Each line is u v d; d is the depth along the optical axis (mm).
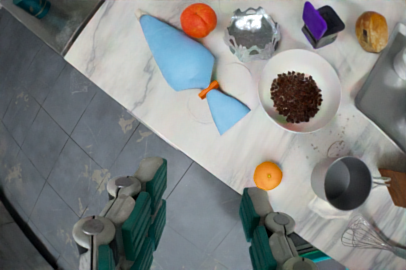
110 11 639
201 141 559
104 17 641
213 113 538
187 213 1432
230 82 559
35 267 1309
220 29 575
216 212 1404
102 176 1549
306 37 527
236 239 1369
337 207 407
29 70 1771
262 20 540
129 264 92
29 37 1820
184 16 517
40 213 1626
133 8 625
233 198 1395
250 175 534
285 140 527
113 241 76
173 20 599
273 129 534
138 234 87
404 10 492
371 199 479
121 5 634
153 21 562
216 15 581
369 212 476
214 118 541
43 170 1647
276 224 106
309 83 509
